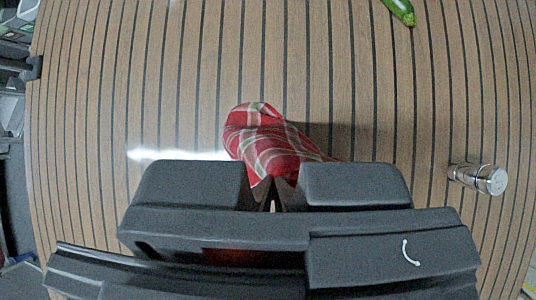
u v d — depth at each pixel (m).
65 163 0.434
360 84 0.363
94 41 0.412
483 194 0.344
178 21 0.390
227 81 0.385
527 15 0.308
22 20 0.850
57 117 0.431
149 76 0.400
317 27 0.365
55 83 0.429
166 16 0.392
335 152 0.372
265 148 0.190
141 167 0.410
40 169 0.446
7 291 0.954
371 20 0.354
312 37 0.367
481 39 0.330
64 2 0.420
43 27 0.431
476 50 0.333
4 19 0.827
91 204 0.430
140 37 0.399
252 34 0.377
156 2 0.393
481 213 0.346
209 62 0.387
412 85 0.353
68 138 0.429
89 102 0.418
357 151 0.368
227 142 0.301
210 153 0.394
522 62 0.319
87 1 0.412
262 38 0.376
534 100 0.320
